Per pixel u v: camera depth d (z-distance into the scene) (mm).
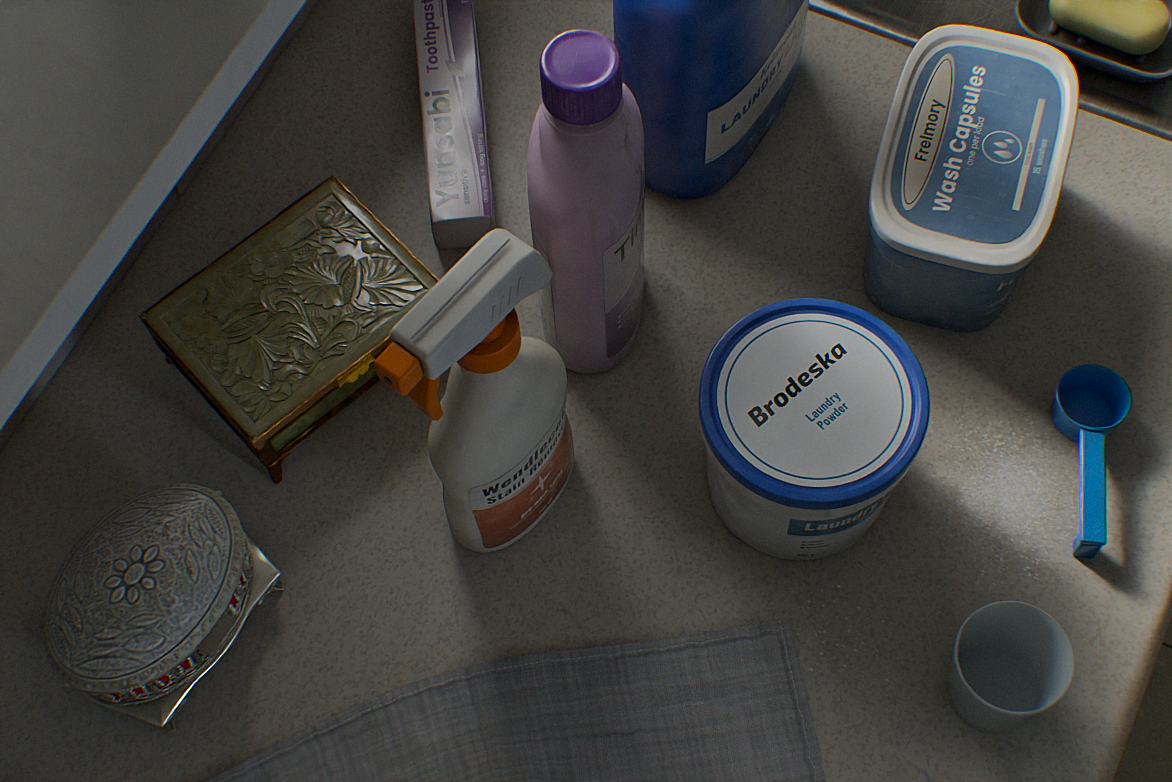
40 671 893
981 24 1068
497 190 1021
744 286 986
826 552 898
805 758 859
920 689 875
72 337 972
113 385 969
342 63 1067
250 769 865
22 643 901
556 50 773
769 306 859
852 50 1060
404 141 1039
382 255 936
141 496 865
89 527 930
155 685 844
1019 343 963
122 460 947
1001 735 863
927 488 925
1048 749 859
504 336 746
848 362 845
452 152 992
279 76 1064
